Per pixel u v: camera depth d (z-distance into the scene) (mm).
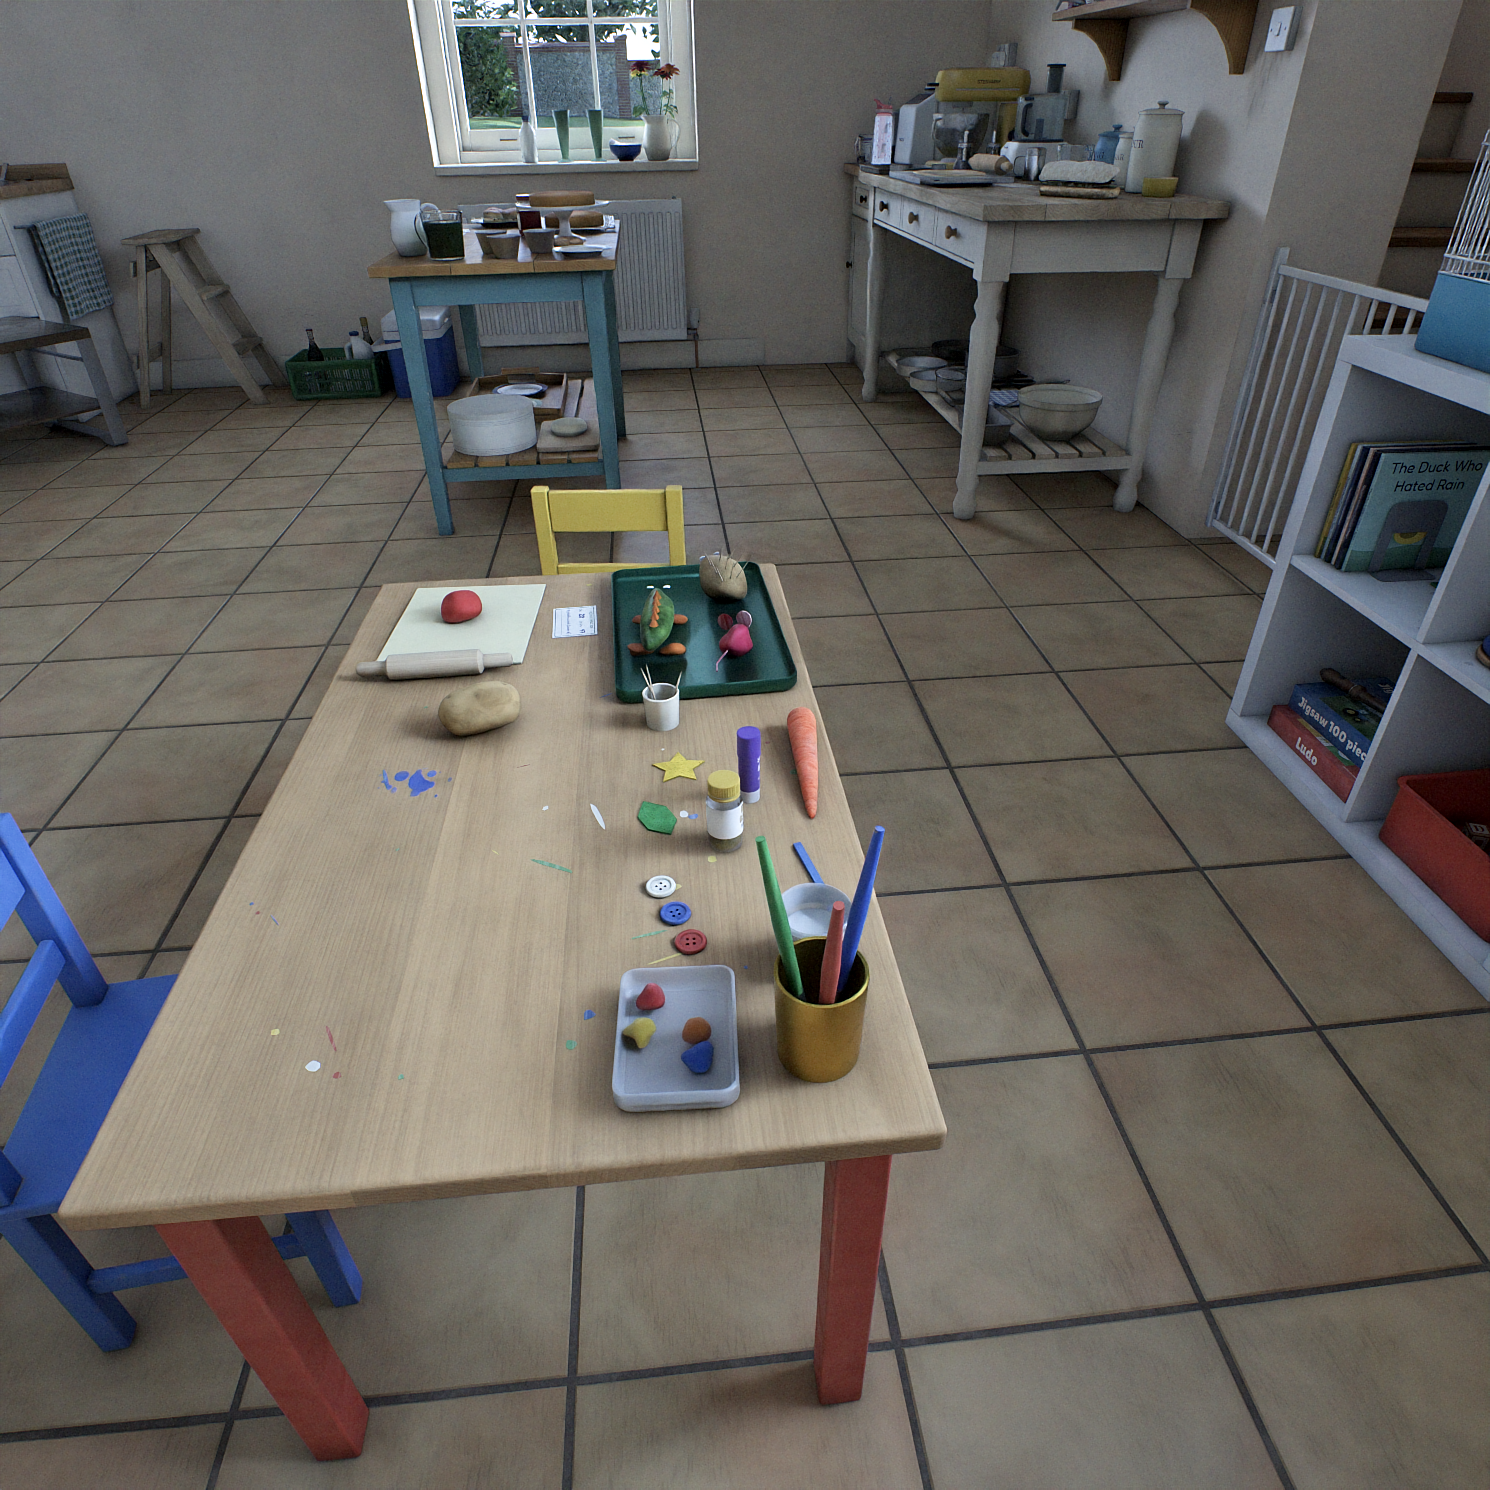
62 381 4008
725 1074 700
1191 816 1747
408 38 3937
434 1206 1140
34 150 4009
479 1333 1019
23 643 2375
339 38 3912
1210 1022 1356
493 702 1055
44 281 3879
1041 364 3836
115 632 2418
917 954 1472
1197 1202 1133
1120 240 2585
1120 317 3161
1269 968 1438
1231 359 2570
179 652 2323
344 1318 1033
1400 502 1618
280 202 4216
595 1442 934
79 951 1014
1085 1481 901
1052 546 2813
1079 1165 1175
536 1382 981
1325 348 2281
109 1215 618
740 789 967
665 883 869
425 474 3441
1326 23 2154
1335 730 1776
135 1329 1023
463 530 2972
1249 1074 1282
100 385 3666
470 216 4249
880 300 3968
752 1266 1077
